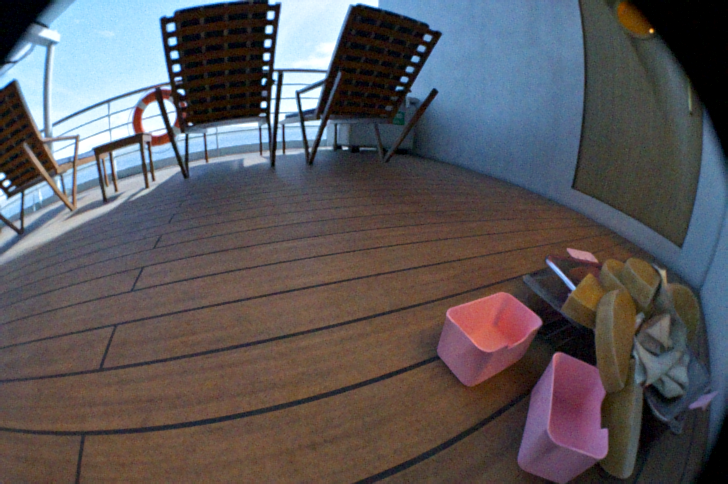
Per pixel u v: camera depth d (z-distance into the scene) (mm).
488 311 366
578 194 1294
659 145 598
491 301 356
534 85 1291
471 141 2101
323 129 1497
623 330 189
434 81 2248
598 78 801
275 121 1379
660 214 738
